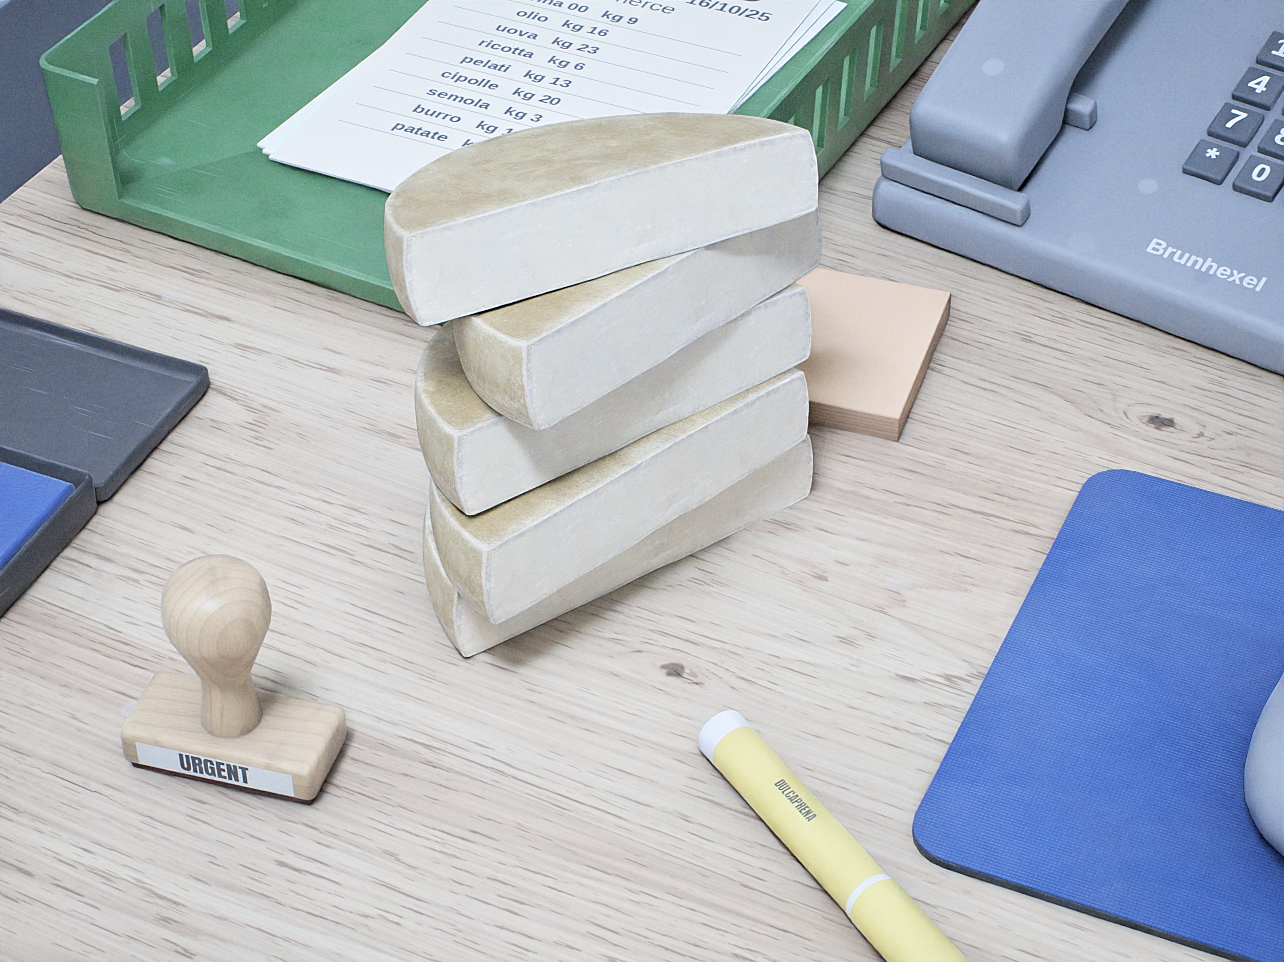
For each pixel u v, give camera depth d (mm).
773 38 1142
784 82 1122
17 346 995
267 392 978
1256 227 998
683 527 903
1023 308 1012
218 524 925
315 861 811
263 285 1027
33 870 809
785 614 890
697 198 839
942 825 815
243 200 1062
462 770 838
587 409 845
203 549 916
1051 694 856
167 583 798
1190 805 820
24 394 974
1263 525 915
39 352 992
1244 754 835
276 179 1072
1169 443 953
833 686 865
